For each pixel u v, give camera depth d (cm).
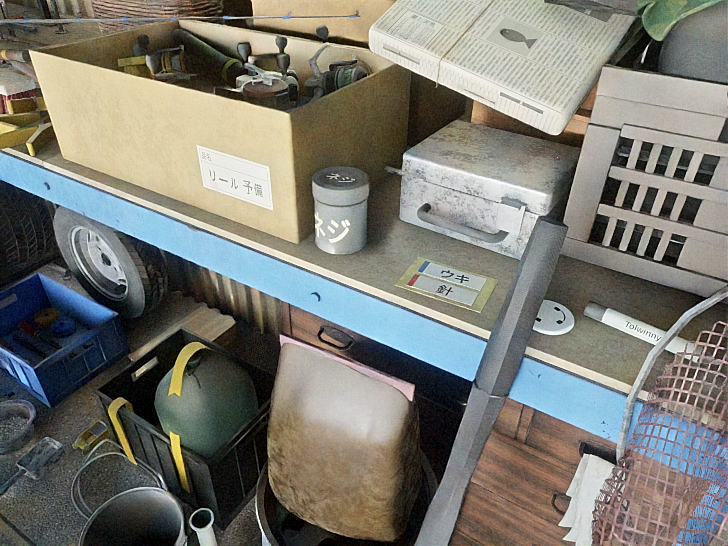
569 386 55.9
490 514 137.2
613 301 63.0
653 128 57.9
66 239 221.9
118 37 94.1
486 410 56.9
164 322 231.2
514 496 128.9
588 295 63.9
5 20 132.4
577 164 63.6
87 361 199.4
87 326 224.3
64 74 81.1
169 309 238.2
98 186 86.7
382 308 65.0
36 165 93.8
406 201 75.1
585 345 57.0
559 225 49.8
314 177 67.6
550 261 51.1
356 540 110.7
